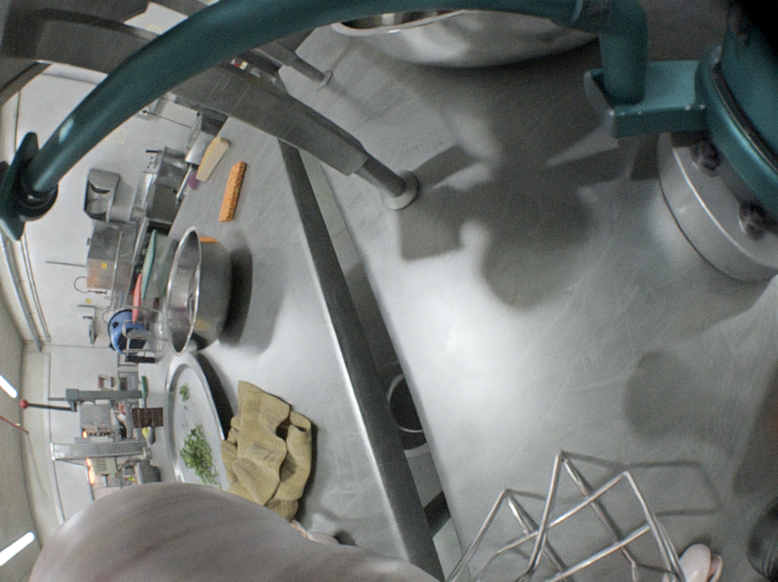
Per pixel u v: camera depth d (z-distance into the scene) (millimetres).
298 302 316
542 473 165
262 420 331
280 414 316
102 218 2397
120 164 2183
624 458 121
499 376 201
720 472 54
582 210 157
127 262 2706
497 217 208
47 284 2972
